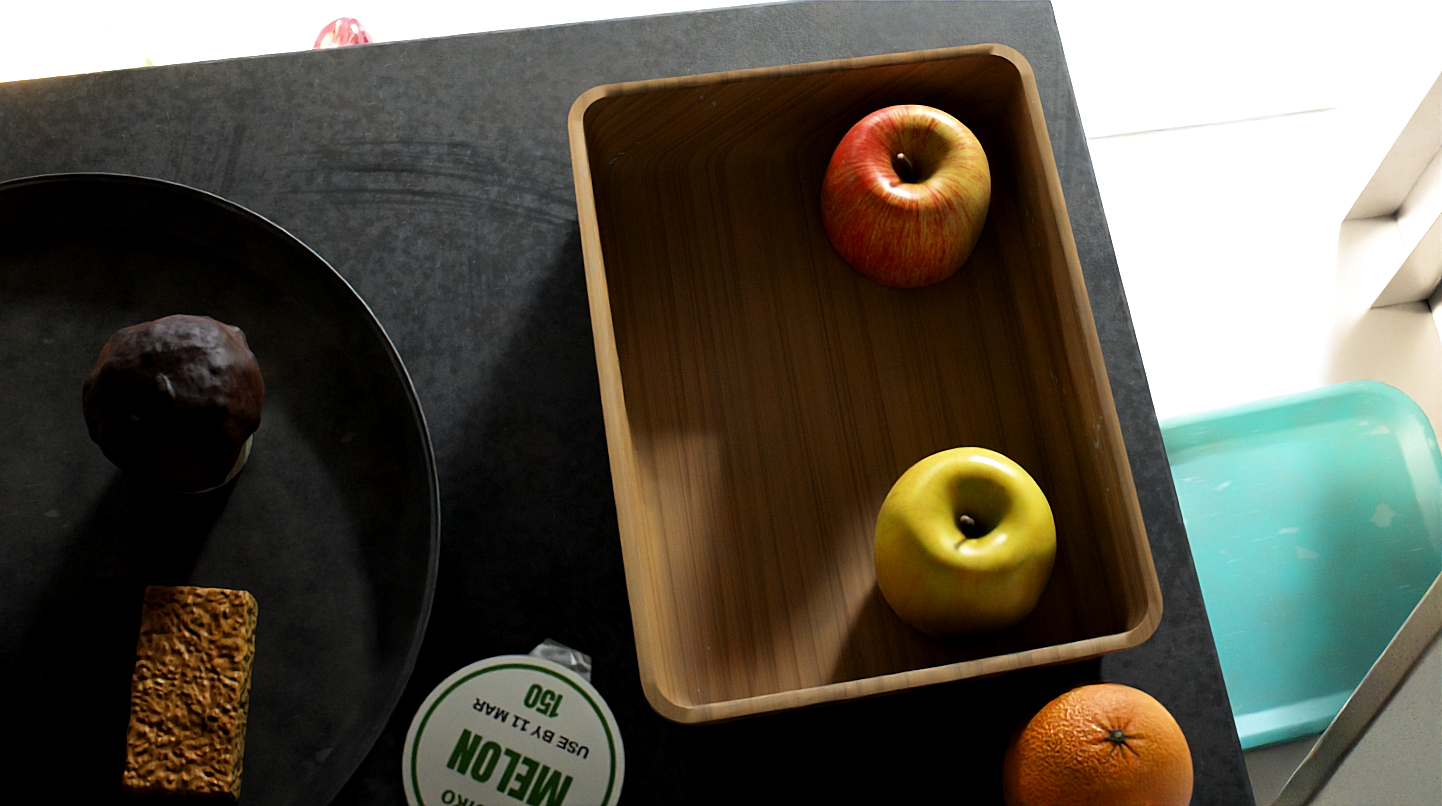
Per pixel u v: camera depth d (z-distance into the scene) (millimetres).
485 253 875
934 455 807
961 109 937
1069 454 866
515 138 907
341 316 834
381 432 820
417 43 924
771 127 911
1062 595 837
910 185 861
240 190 869
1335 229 1668
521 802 686
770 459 847
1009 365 889
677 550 819
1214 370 1582
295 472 804
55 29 2518
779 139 921
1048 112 964
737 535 827
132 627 757
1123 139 1742
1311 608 1469
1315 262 1649
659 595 805
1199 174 1674
